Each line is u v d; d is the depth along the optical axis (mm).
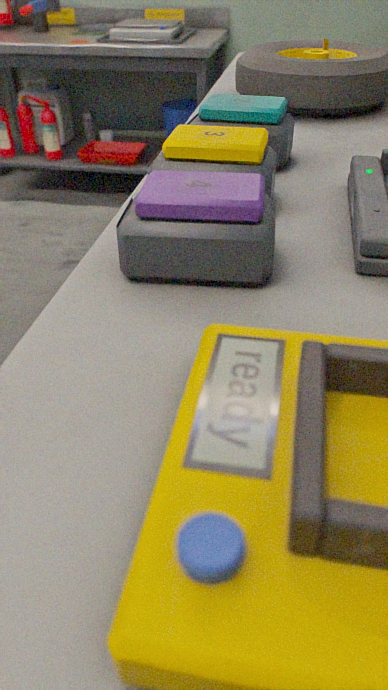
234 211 394
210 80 2899
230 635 184
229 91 979
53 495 268
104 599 225
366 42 2666
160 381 336
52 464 284
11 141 2803
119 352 360
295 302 408
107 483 273
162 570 203
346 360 268
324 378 254
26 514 259
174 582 199
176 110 2725
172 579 200
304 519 193
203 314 396
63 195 2997
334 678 173
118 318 393
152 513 226
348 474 239
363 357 266
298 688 174
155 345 366
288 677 175
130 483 273
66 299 414
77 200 2937
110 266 456
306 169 644
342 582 199
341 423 264
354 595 195
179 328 382
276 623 187
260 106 612
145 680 190
